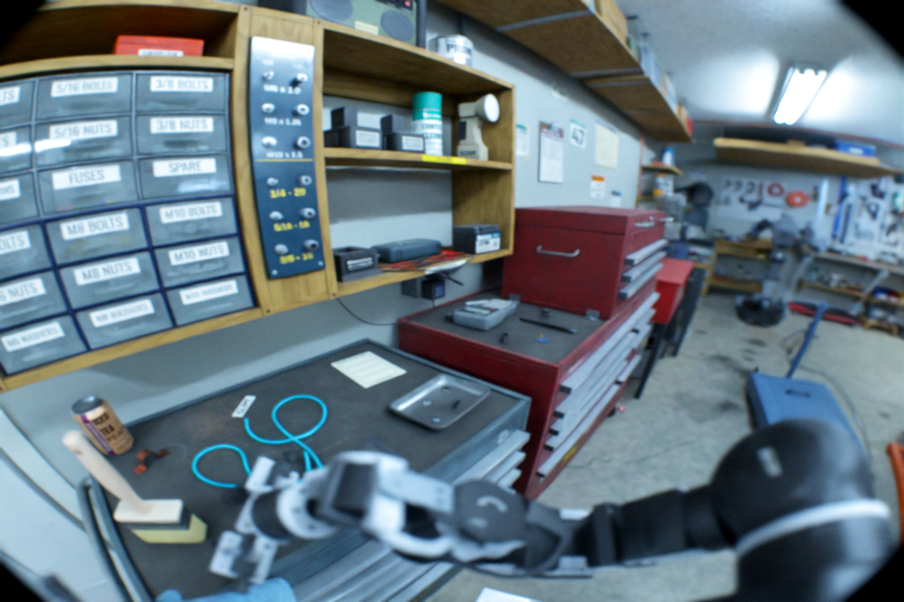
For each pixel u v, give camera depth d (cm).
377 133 58.0
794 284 336.4
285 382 69.8
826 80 98.5
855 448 11.7
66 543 43.9
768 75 120.0
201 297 44.0
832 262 298.9
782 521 11.3
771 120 201.7
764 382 167.4
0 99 16.0
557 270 100.1
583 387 87.7
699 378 206.2
